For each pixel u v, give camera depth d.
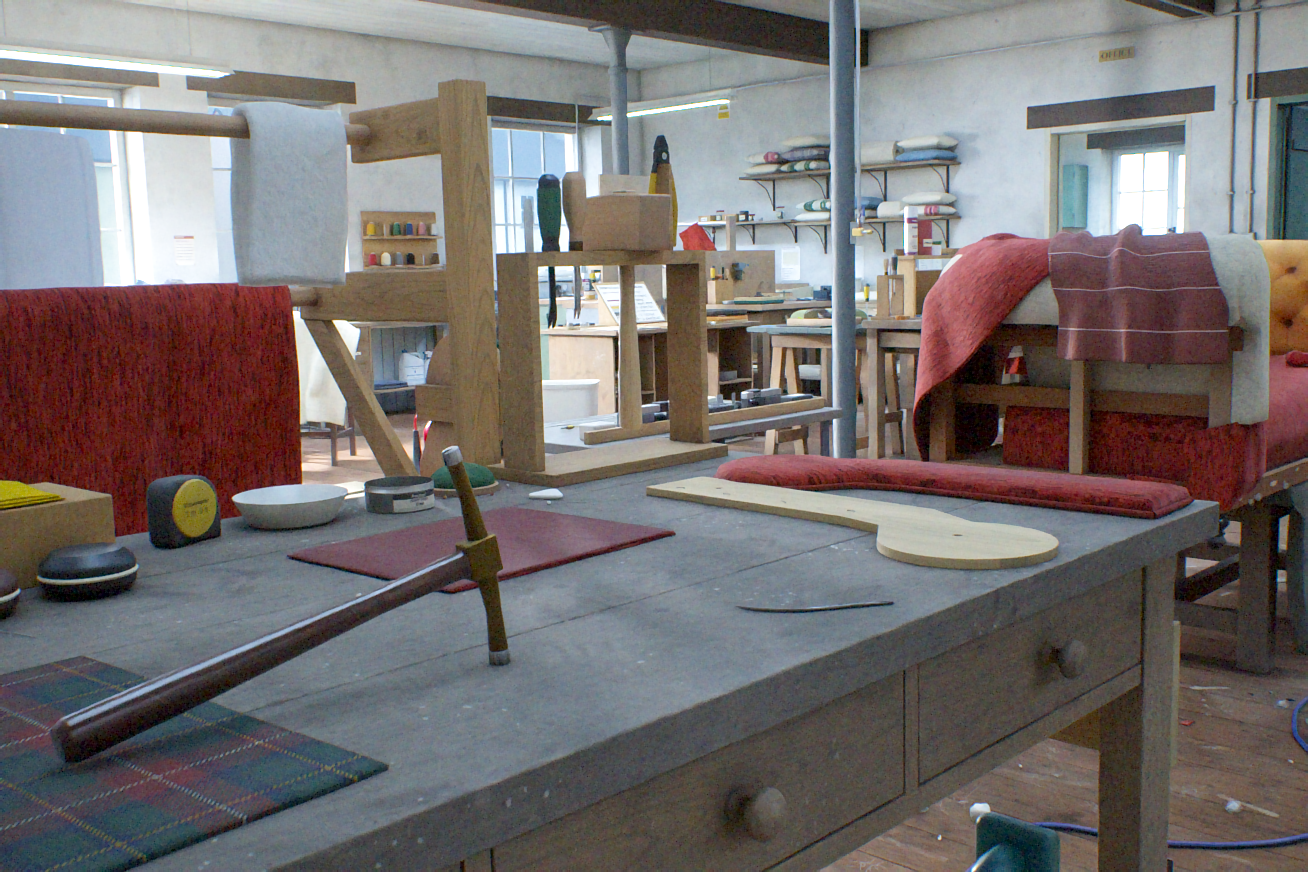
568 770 0.698
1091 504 1.318
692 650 0.878
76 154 2.918
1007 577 1.058
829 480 1.485
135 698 0.695
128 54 7.617
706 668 0.838
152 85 8.974
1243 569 3.430
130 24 8.835
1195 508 1.327
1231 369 2.898
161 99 9.026
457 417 1.678
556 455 1.708
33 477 1.612
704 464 1.704
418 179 10.624
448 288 1.662
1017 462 3.330
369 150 1.770
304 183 1.668
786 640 0.896
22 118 1.441
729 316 8.075
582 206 1.618
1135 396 3.100
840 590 1.030
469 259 1.635
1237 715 3.123
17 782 0.667
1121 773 1.351
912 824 2.563
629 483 1.571
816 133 11.033
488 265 1.657
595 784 0.714
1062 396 3.230
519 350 1.569
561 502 1.441
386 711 0.771
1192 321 2.781
